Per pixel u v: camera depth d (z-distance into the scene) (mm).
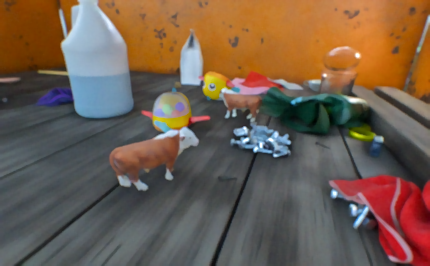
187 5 1246
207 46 1294
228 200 328
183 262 236
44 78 1175
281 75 1227
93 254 242
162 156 340
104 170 392
